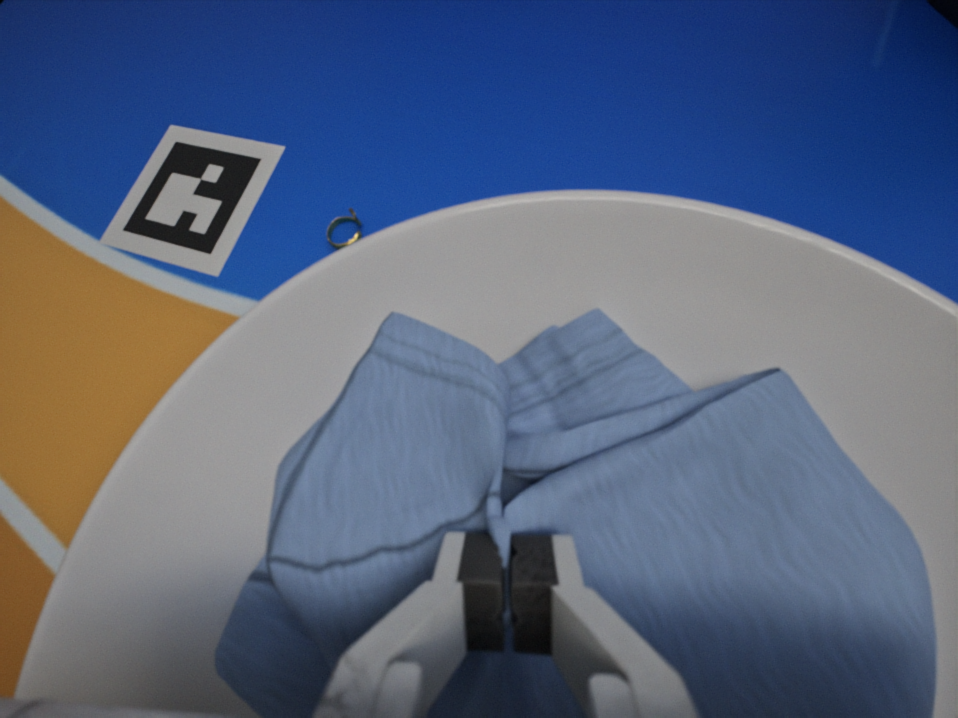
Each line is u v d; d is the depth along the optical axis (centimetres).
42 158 23.3
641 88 19.0
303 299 11.2
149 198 21.2
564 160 18.5
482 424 10.0
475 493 9.7
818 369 10.2
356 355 12.2
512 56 20.7
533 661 8.9
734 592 8.4
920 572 8.0
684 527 9.2
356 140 20.5
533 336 12.5
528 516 9.1
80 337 19.3
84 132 23.4
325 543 8.6
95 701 9.6
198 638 10.9
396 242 11.2
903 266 15.1
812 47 18.4
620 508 9.5
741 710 7.6
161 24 25.3
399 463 10.1
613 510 9.5
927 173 16.0
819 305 9.8
